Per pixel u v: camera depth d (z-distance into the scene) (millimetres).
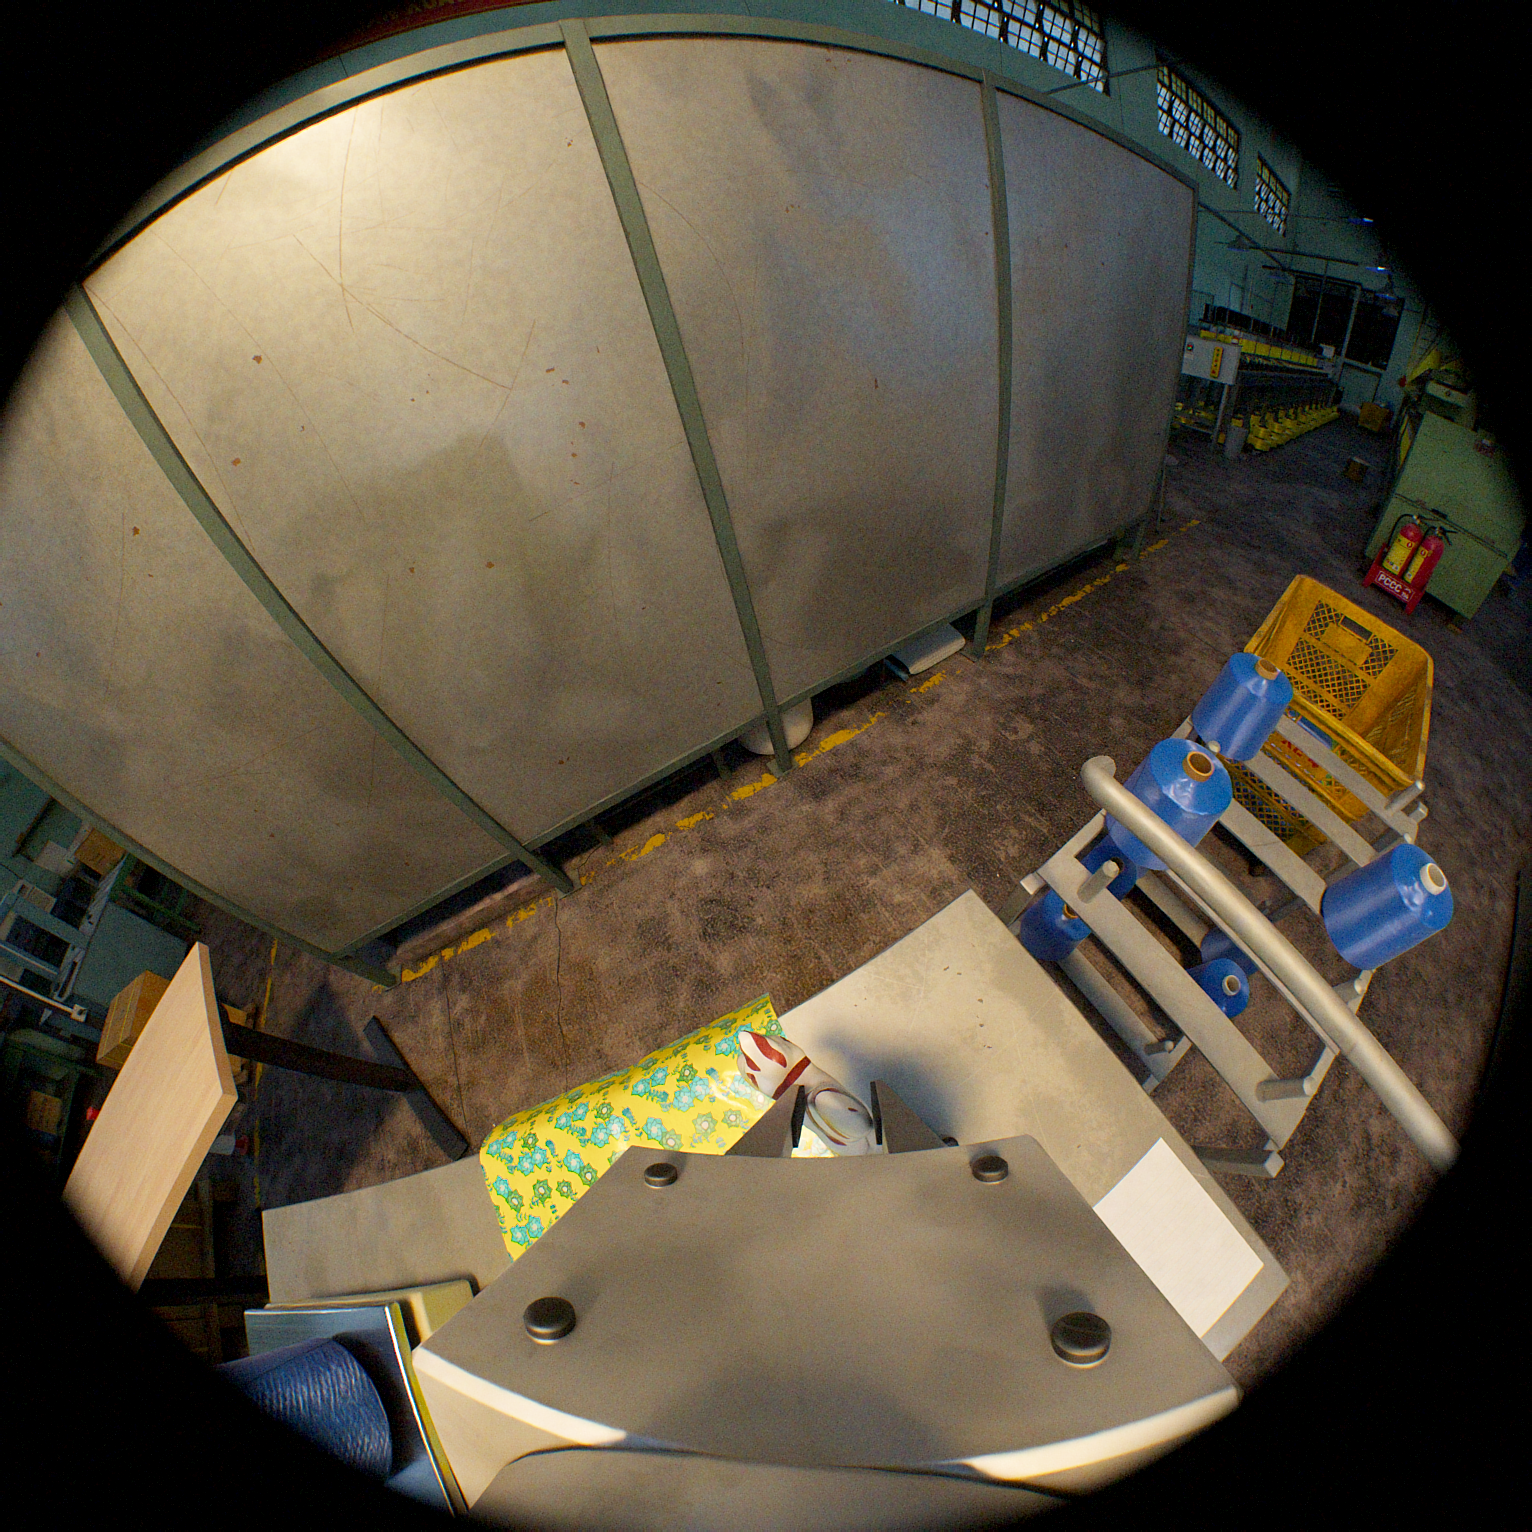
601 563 890
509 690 963
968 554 1379
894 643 1469
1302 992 152
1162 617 1689
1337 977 628
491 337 530
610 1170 63
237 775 699
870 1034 377
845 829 1417
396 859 1065
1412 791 329
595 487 786
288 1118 993
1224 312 2218
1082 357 1023
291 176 201
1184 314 1022
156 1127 358
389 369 482
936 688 1723
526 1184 322
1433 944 489
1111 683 1524
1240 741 526
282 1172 843
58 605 300
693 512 911
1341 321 4057
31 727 324
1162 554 2017
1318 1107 472
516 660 929
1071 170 561
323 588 630
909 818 1387
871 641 1426
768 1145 107
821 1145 319
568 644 968
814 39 288
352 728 811
